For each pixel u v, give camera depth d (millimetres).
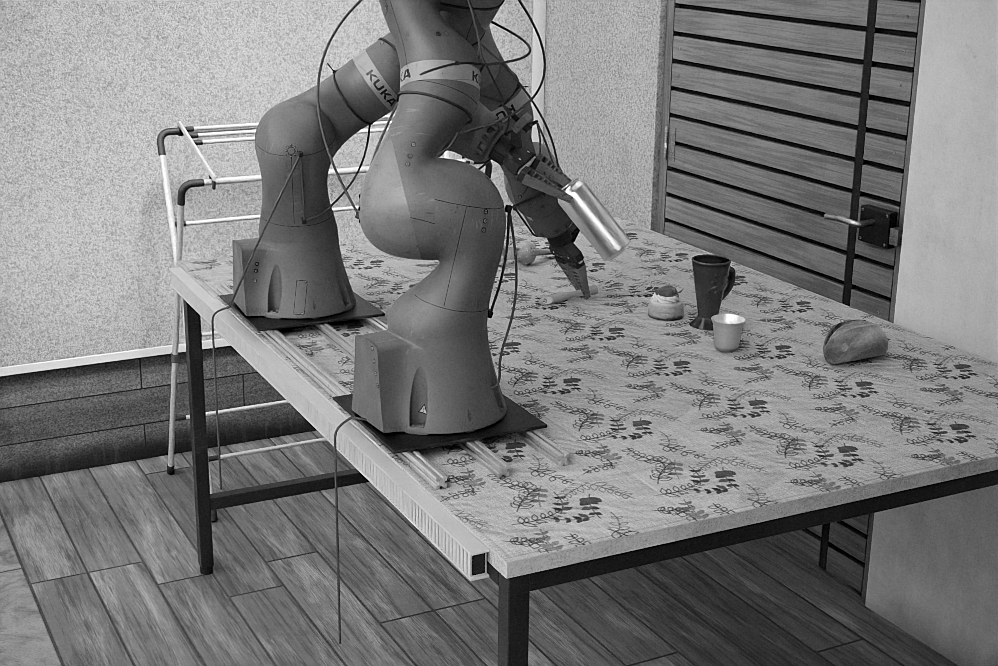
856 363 2811
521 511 2113
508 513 2105
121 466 4462
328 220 2975
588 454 2333
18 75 4000
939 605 3386
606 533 2043
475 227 2279
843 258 3571
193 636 3444
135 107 4177
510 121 2957
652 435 2419
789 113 3713
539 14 4707
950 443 2400
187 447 4581
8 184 4069
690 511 2120
